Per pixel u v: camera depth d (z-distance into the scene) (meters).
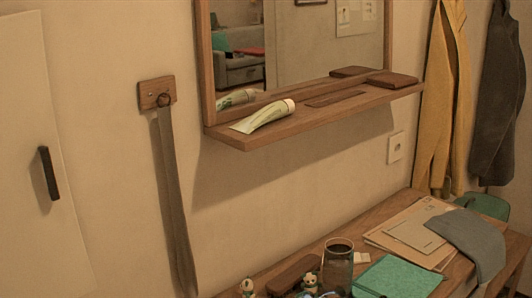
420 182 1.400
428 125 1.330
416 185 1.417
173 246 0.855
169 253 0.852
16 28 0.468
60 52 0.613
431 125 1.318
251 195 0.967
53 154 0.545
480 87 1.698
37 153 0.528
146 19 0.699
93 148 0.692
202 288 0.936
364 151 1.220
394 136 1.295
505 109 1.674
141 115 0.740
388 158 1.305
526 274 1.979
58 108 0.633
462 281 0.971
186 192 0.846
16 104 0.493
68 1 0.598
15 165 0.509
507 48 1.597
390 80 1.060
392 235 1.140
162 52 0.737
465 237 1.095
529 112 1.806
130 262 0.793
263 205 1.000
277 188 1.017
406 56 1.255
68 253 0.590
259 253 1.033
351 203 1.242
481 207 1.470
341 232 1.198
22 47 0.480
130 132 0.734
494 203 1.493
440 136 1.296
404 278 0.972
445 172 1.396
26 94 0.499
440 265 1.009
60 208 0.568
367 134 1.209
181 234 0.822
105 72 0.675
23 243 0.537
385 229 1.170
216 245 0.933
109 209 0.739
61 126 0.644
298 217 1.096
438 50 1.246
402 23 1.202
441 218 1.186
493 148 1.725
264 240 1.033
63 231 0.578
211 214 0.903
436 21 1.243
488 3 1.617
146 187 0.782
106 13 0.648
